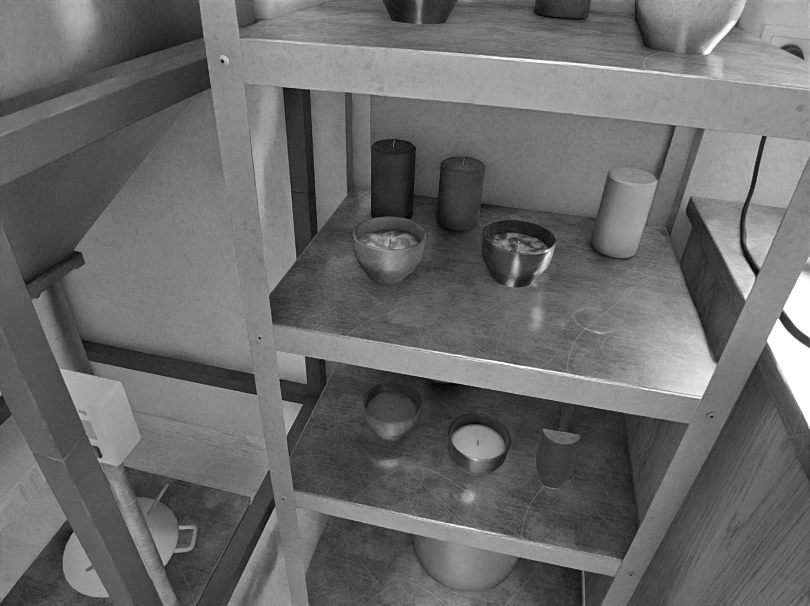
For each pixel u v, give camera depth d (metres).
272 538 1.341
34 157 0.410
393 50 0.464
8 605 1.113
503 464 0.904
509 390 0.639
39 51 0.476
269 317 0.659
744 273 0.690
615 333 0.676
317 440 0.934
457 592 1.084
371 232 0.781
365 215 0.926
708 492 0.696
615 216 0.801
